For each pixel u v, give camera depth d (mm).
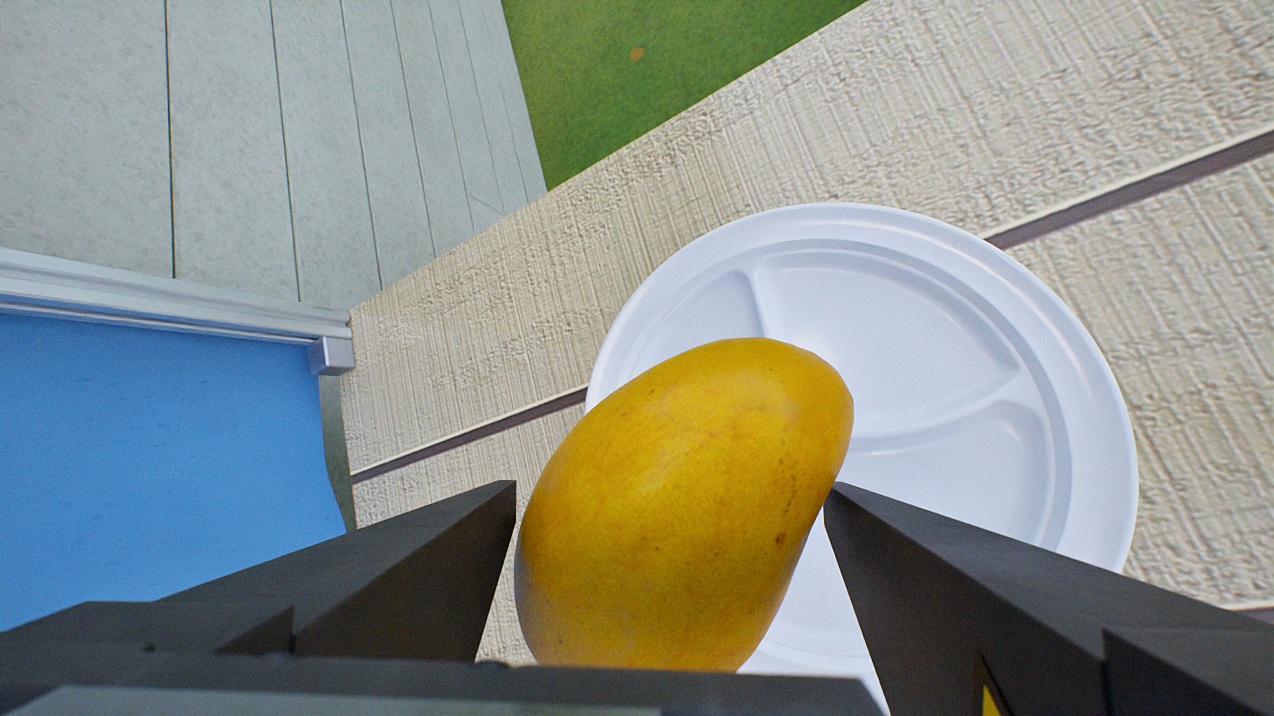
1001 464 210
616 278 319
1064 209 217
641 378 106
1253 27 196
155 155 465
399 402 402
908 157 247
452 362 379
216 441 368
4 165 370
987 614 57
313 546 75
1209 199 196
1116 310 205
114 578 287
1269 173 189
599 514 91
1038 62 227
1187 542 189
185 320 332
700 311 281
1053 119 222
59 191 394
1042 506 197
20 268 267
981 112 235
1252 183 191
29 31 411
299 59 665
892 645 81
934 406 222
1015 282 204
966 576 61
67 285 281
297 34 677
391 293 421
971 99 237
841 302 247
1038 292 199
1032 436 204
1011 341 206
